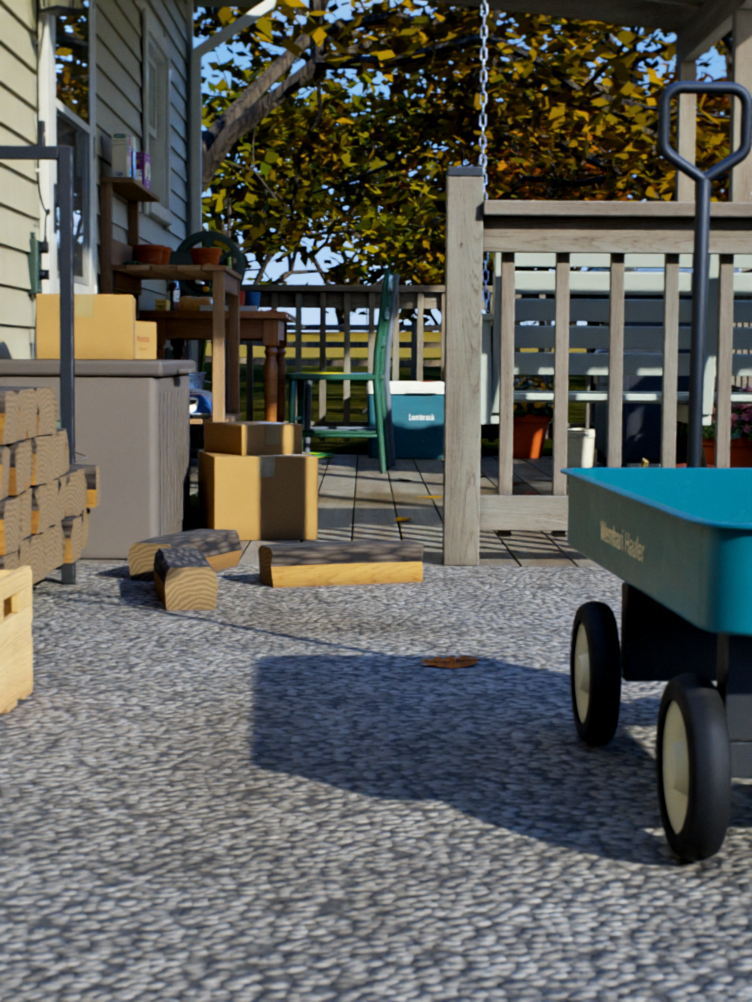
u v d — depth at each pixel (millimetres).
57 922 1681
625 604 2449
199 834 1994
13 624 2692
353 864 1881
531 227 4552
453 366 4552
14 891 1777
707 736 1812
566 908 1735
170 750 2419
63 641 3334
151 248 7544
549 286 4951
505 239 4554
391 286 8308
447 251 4531
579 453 8626
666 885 1813
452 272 4534
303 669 3054
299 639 3379
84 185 6545
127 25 7867
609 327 4627
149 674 2995
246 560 4676
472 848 1946
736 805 2142
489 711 2702
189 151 10457
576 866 1879
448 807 2123
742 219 4554
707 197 2594
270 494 5188
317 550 4165
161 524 4718
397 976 1541
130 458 4651
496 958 1589
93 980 1525
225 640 3360
